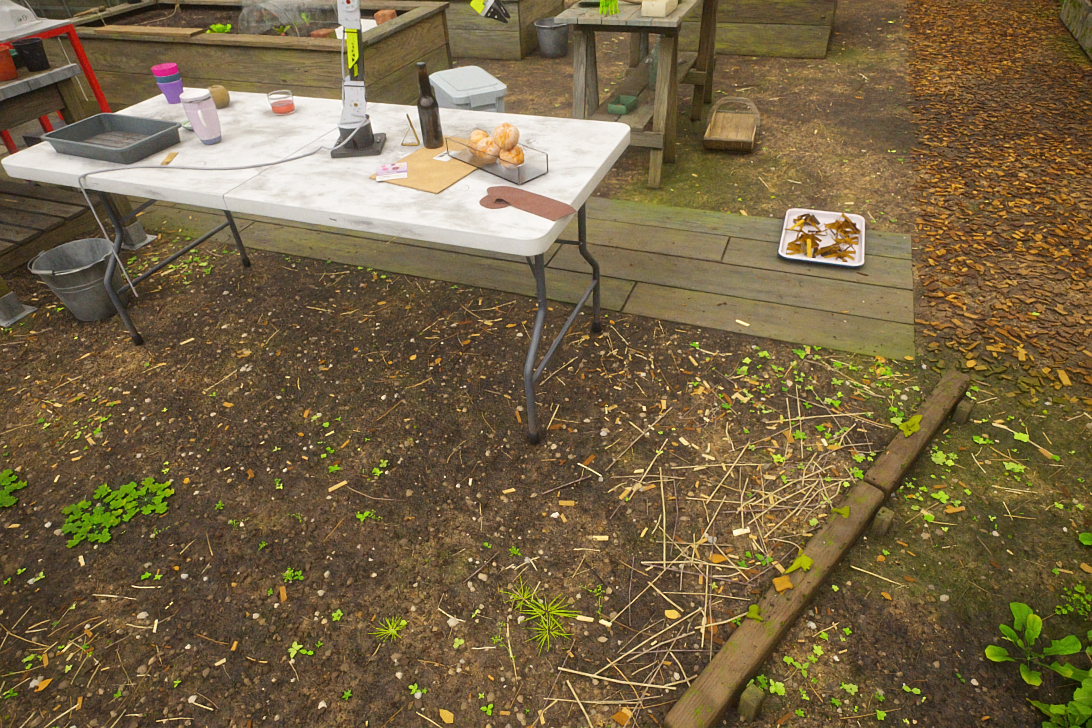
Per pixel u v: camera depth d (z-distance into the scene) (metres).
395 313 2.650
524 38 5.348
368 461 2.032
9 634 1.644
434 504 1.890
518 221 1.593
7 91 2.561
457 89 2.881
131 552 1.815
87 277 2.594
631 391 2.219
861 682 1.443
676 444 2.007
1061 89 4.214
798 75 4.687
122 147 2.126
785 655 1.500
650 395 2.195
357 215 1.671
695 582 1.654
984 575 1.622
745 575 1.661
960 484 1.835
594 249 2.953
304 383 2.340
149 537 1.852
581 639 1.555
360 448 2.077
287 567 1.754
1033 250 2.754
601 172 1.841
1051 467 1.871
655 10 2.938
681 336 2.435
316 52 3.585
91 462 2.094
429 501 1.899
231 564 1.768
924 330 2.380
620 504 1.846
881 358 2.277
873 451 1.954
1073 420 2.005
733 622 1.566
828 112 4.098
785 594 1.543
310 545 1.802
